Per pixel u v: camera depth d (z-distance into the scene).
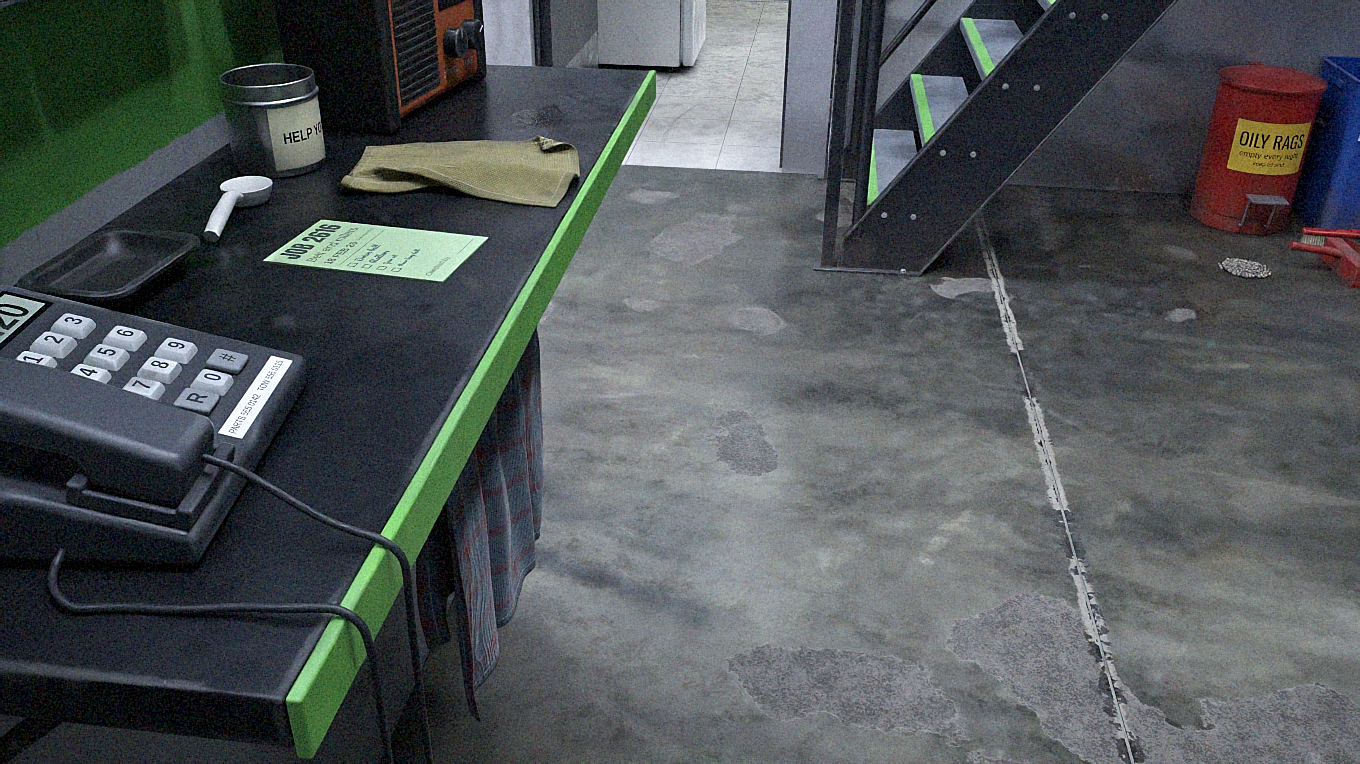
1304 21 3.688
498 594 1.007
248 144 1.048
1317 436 2.606
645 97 1.347
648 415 2.660
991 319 3.118
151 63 1.019
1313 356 2.949
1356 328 3.094
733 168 4.190
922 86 3.743
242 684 0.497
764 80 5.276
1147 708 1.865
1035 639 2.008
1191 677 1.928
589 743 1.792
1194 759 1.771
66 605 0.533
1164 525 2.304
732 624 2.036
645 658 1.959
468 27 1.294
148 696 0.498
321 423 0.686
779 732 1.815
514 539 1.069
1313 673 1.937
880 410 2.690
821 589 2.122
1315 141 3.726
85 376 0.628
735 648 1.982
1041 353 2.948
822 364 2.885
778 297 3.227
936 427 2.626
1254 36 3.729
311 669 0.504
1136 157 3.969
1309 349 2.983
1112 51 3.006
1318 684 1.914
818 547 2.232
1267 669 1.945
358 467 0.645
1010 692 1.895
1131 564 2.193
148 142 1.024
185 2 1.066
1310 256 3.530
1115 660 1.963
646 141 4.461
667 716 1.843
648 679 1.915
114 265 0.877
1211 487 2.423
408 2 1.174
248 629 0.528
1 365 0.559
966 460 2.506
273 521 0.600
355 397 0.713
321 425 0.684
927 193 3.255
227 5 1.142
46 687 0.504
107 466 0.546
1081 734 1.815
